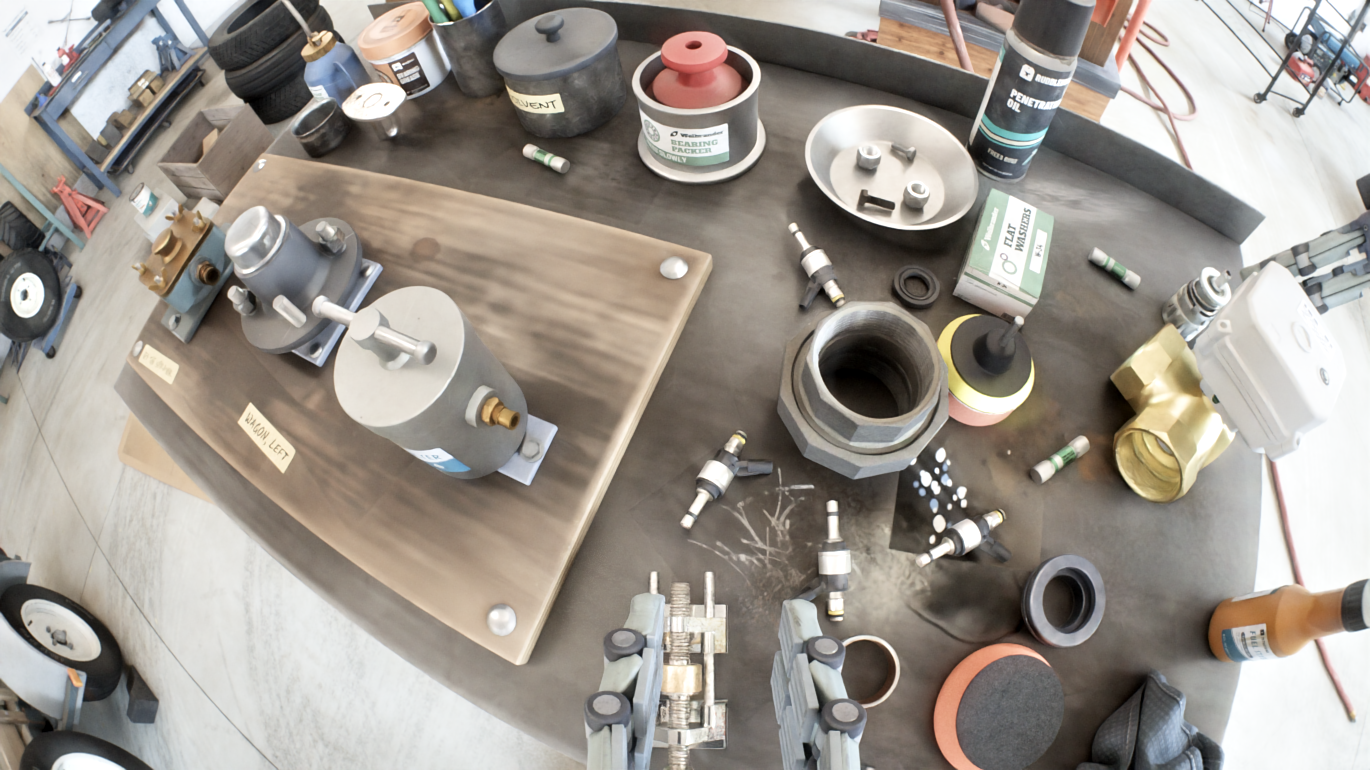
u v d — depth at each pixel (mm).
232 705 1068
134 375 470
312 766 1010
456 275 442
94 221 2060
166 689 1074
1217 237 430
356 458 383
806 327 353
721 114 421
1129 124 1659
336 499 371
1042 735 262
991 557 340
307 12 1783
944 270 431
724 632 318
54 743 534
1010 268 380
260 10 1888
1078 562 307
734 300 433
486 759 1029
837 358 382
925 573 341
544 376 398
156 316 476
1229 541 314
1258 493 324
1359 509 965
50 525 1318
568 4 564
